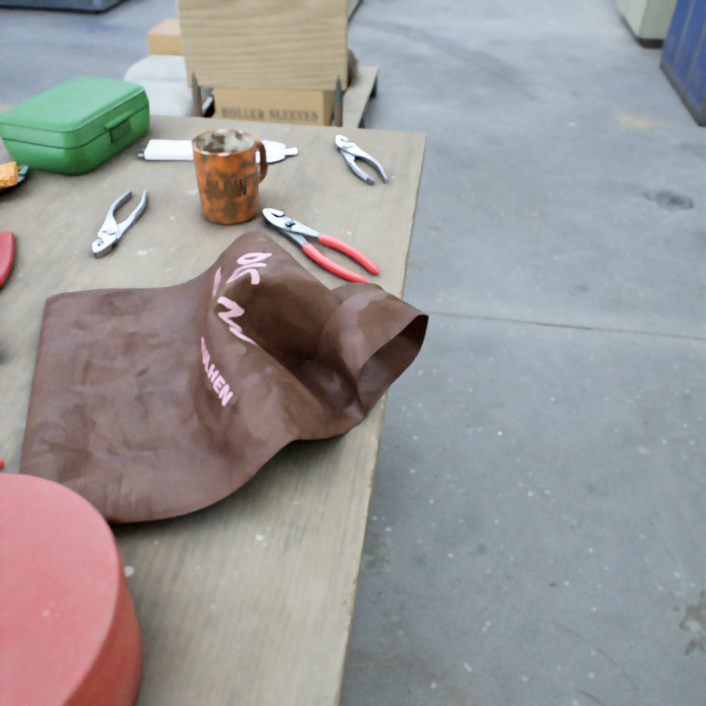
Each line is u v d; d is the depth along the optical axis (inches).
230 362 21.50
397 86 139.30
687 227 95.70
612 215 98.08
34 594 14.95
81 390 24.55
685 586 52.23
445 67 149.38
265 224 34.91
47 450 21.20
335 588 19.08
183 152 40.51
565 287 83.59
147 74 115.70
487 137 119.49
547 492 59.04
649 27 159.83
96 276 30.97
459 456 62.07
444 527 56.06
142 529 20.49
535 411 66.74
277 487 21.80
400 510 57.31
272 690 16.90
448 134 120.25
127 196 36.55
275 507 21.19
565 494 58.90
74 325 26.82
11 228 34.18
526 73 147.08
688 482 60.15
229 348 21.75
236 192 33.68
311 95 98.02
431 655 47.74
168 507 20.25
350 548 20.09
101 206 36.11
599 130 122.80
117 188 37.75
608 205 100.44
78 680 13.59
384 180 38.73
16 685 13.46
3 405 24.47
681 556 54.28
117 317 27.75
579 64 152.56
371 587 51.74
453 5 192.73
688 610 50.65
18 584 15.12
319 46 61.70
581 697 45.69
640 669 47.21
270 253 25.72
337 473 22.29
